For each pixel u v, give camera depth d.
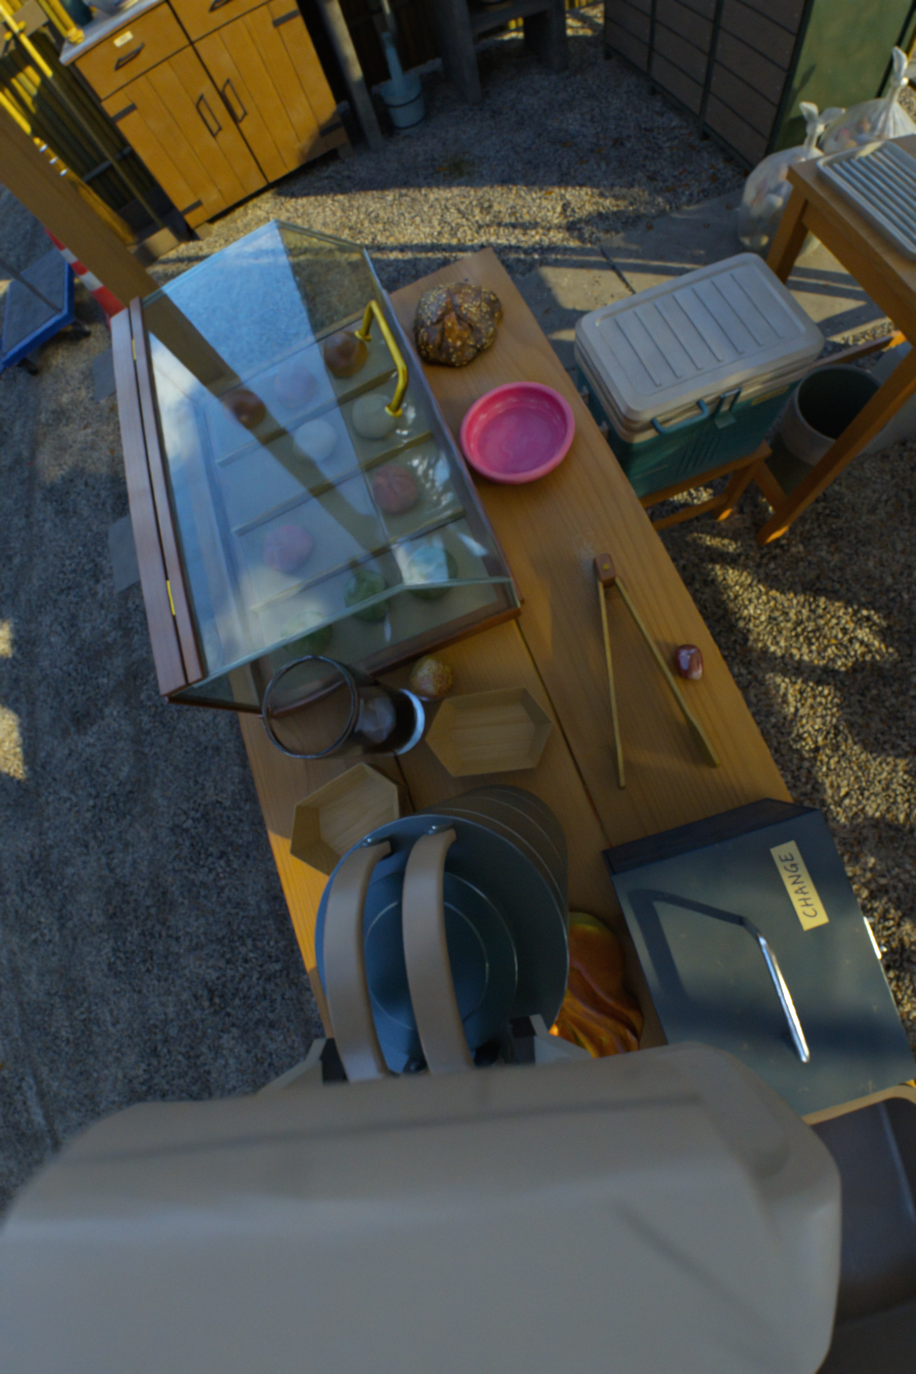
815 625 1.191
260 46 1.369
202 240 1.971
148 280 0.521
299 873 0.442
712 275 0.745
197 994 1.342
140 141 1.506
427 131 1.818
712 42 1.218
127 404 0.380
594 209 1.556
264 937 1.321
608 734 0.408
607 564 0.406
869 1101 0.277
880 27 0.926
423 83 1.906
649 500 1.014
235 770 1.432
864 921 0.275
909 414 1.043
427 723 0.442
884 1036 0.260
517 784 0.416
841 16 0.898
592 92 1.704
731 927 0.290
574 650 0.427
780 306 0.712
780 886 0.289
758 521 1.267
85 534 1.756
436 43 1.815
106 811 1.514
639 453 0.832
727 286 0.737
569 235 1.558
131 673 1.585
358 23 1.635
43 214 0.397
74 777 1.581
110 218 1.845
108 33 1.127
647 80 1.578
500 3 1.497
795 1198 0.072
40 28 1.211
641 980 0.369
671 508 1.322
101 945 1.423
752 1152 0.090
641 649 0.415
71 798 1.550
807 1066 0.266
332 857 0.405
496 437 0.472
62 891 1.492
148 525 0.348
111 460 1.801
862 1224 0.296
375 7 1.568
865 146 0.594
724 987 0.284
